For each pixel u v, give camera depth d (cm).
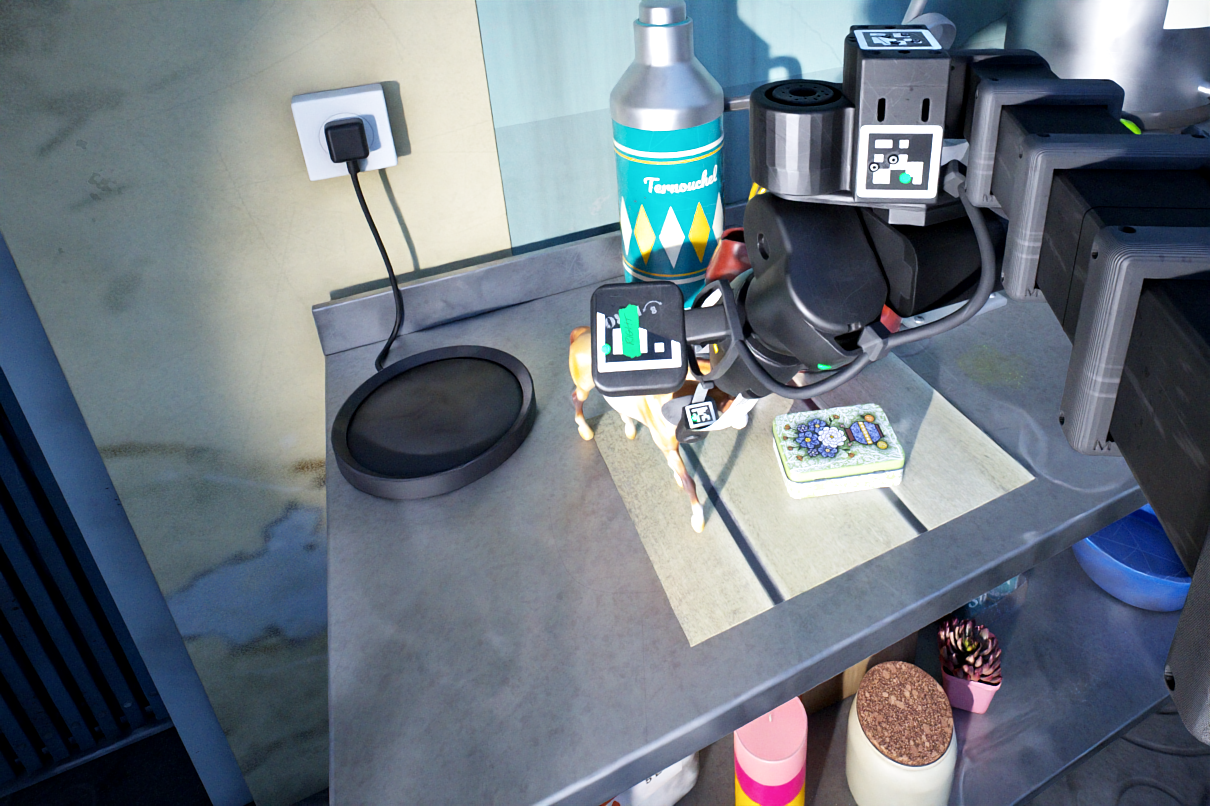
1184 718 11.8
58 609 103.5
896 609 52.8
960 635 94.1
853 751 83.3
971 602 100.3
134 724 114.0
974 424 68.8
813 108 29.0
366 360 80.3
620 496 62.6
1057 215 20.1
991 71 29.9
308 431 87.7
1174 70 83.3
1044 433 67.7
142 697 116.5
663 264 81.1
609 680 49.0
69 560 102.4
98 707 110.6
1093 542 105.4
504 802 42.9
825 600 53.6
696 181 78.0
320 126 74.1
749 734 74.5
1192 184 19.2
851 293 30.3
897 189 29.0
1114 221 17.5
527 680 49.1
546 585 55.3
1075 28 85.4
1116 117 25.4
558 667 49.8
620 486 63.4
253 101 73.5
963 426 68.6
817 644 50.7
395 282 81.1
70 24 65.3
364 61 76.6
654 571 56.1
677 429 52.1
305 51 74.0
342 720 47.2
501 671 49.7
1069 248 19.2
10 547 97.7
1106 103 25.3
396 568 57.0
